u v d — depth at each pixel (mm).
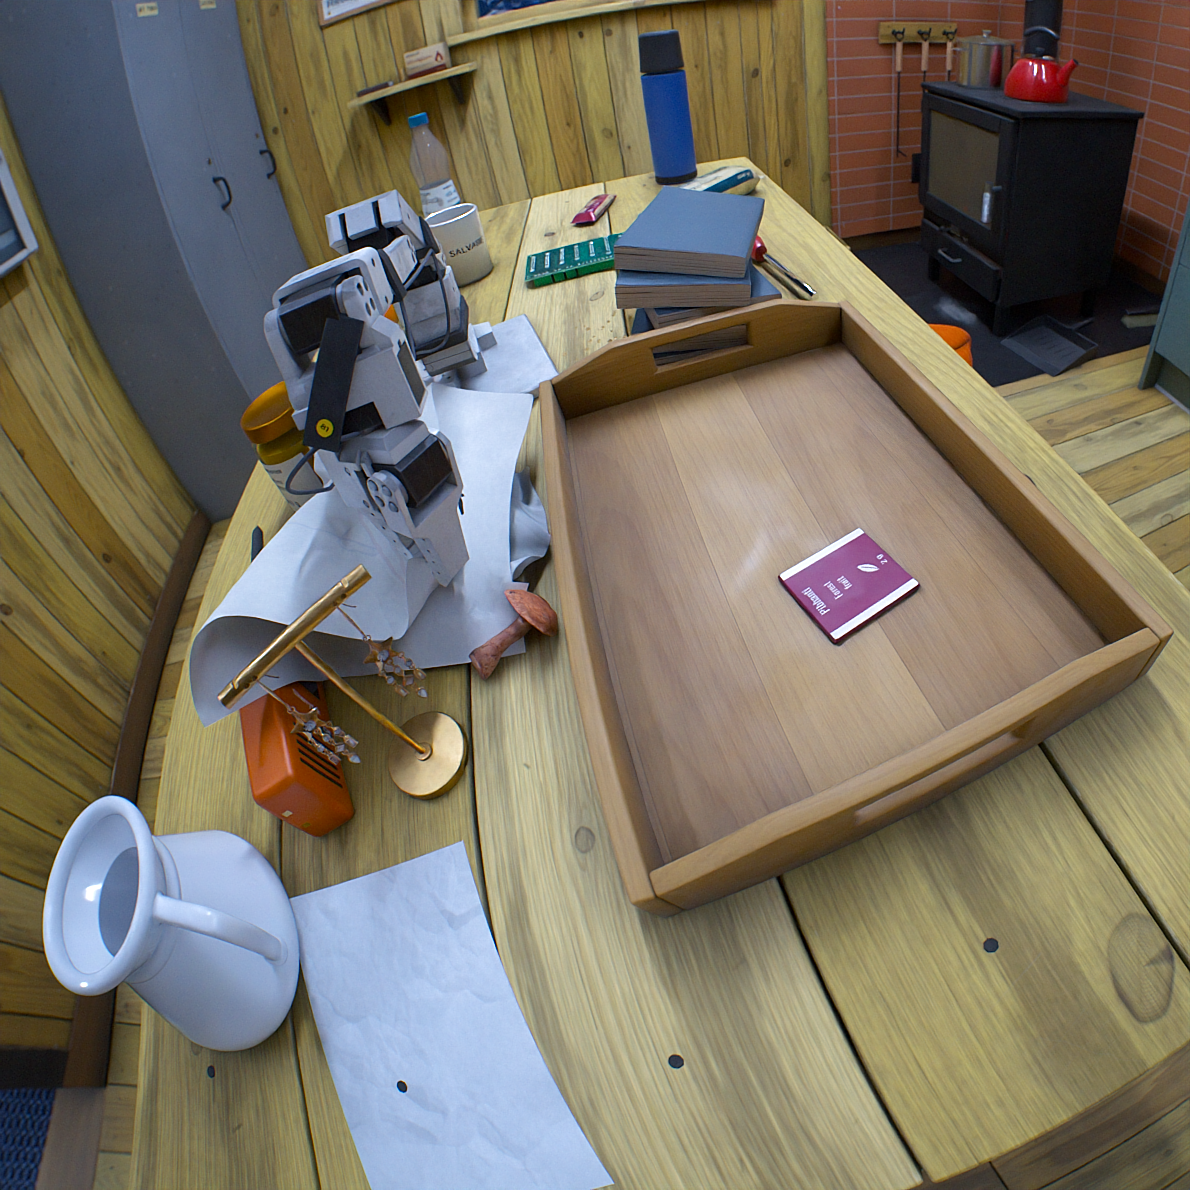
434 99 1526
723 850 187
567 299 641
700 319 469
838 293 635
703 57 1846
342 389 209
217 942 100
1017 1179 400
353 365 210
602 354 439
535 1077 135
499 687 285
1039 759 265
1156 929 195
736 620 318
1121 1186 363
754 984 184
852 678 293
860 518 378
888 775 206
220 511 1255
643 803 234
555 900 202
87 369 744
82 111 498
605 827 233
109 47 475
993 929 203
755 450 427
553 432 387
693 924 203
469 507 330
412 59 1359
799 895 216
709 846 189
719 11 1768
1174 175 2005
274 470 328
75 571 610
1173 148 1965
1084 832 235
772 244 745
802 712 277
